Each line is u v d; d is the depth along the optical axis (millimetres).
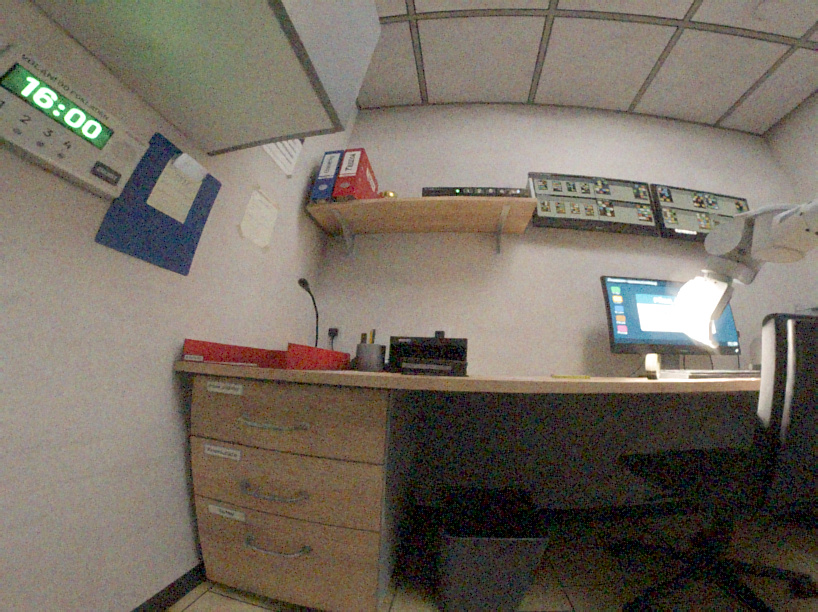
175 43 250
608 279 928
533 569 476
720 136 1124
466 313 1149
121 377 436
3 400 243
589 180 1061
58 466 300
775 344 333
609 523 898
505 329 1120
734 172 1081
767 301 968
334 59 385
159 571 413
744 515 328
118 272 418
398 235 1243
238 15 224
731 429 868
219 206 640
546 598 522
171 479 518
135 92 328
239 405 547
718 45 667
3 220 226
